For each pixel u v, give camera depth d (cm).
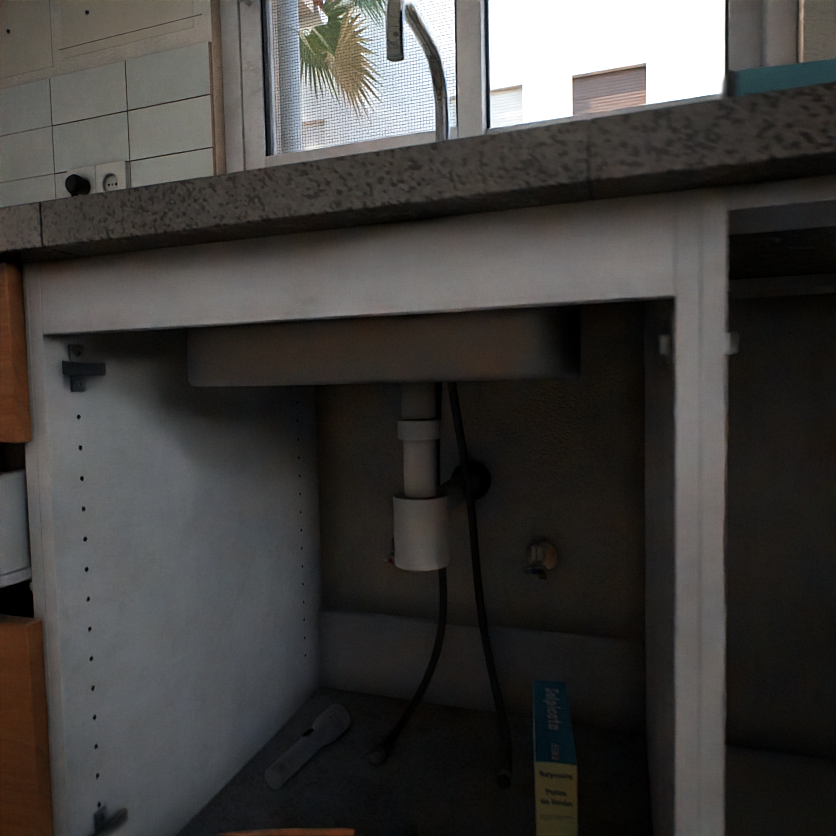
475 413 107.1
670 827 47.5
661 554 57.2
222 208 47.8
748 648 91.0
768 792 77.1
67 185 125.8
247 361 61.4
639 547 99.9
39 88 131.6
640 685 96.7
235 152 122.2
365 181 44.0
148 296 55.5
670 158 37.7
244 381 61.7
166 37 122.2
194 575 80.8
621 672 97.5
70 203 52.4
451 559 110.0
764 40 94.4
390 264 48.2
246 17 120.2
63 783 62.3
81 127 128.8
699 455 42.1
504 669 103.4
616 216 42.8
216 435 85.4
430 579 111.5
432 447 78.8
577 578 103.3
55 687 61.9
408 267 47.7
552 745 70.5
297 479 106.7
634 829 76.4
